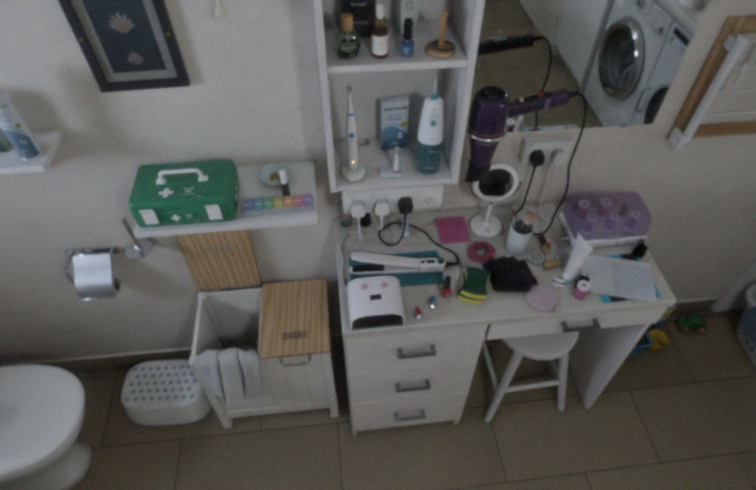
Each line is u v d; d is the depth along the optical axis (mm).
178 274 1839
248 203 1375
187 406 2007
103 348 2126
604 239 1621
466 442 2054
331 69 1105
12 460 1553
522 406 2153
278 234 1748
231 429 2071
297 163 1519
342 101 1385
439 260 1549
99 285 1678
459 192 1702
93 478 1941
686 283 2284
